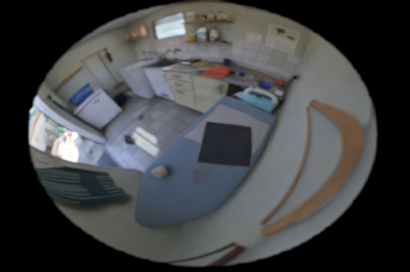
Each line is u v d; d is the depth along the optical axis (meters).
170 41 0.803
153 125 1.547
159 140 1.416
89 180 0.305
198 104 1.355
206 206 0.323
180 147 0.462
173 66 0.937
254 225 0.117
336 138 0.097
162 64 1.303
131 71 1.048
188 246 0.110
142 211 0.289
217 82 0.824
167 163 0.424
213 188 0.367
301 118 0.303
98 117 1.286
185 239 0.187
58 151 1.199
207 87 0.953
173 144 0.469
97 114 1.234
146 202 0.321
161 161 0.428
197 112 1.654
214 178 0.390
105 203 0.244
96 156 1.254
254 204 0.213
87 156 1.237
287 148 0.304
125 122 1.605
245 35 0.436
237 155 0.436
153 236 0.182
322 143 0.141
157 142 1.400
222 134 0.489
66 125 0.554
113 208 0.271
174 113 1.656
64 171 0.168
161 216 0.284
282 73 0.720
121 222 0.187
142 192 0.347
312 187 0.095
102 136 1.383
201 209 0.314
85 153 1.266
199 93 1.113
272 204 0.154
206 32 0.489
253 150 0.446
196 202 0.334
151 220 0.263
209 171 0.406
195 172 0.404
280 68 0.673
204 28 0.424
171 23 0.384
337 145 0.088
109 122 1.631
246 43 0.554
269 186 0.238
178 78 1.000
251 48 0.601
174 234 0.273
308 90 0.289
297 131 0.295
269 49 0.503
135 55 1.252
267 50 0.530
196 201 0.336
